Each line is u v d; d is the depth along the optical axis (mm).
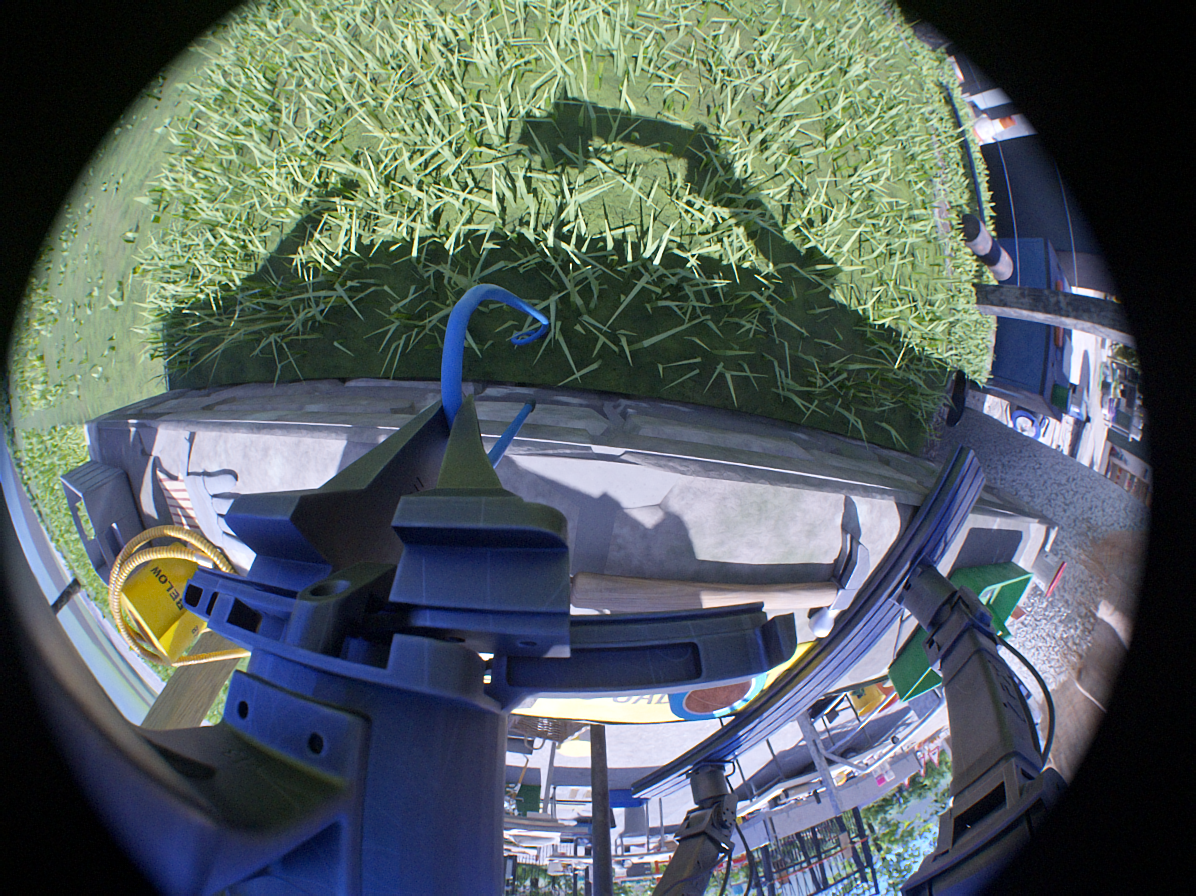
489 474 80
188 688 339
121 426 239
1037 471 462
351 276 486
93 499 181
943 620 200
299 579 60
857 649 315
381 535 84
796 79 282
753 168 412
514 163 423
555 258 500
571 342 558
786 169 403
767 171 411
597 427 355
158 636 207
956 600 193
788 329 540
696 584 281
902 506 281
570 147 413
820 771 1217
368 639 57
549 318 541
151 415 273
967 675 116
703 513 276
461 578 51
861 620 295
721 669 57
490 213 462
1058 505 338
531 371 576
